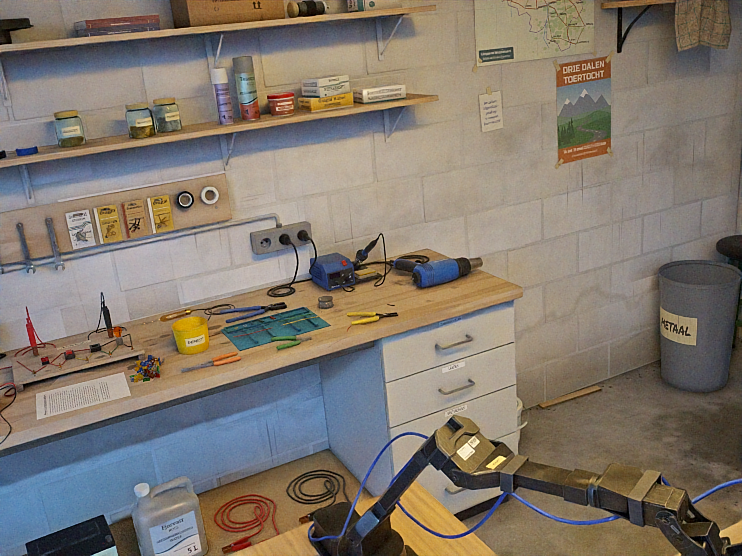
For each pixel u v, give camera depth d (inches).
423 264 102.21
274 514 105.27
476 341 99.71
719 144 144.89
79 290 97.00
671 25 131.73
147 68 93.98
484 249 125.27
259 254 104.87
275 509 106.32
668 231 144.48
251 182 103.94
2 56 86.48
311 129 105.99
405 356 95.01
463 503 106.09
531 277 131.55
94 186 94.66
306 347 87.04
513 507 112.05
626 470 40.67
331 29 103.64
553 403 139.11
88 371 86.33
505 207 125.10
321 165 108.07
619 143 133.10
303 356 86.65
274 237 105.21
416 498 64.43
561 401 139.62
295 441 117.84
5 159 82.12
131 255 98.89
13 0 85.60
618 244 139.24
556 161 127.63
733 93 143.13
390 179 113.87
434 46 111.56
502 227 125.84
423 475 101.37
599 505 40.40
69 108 91.07
